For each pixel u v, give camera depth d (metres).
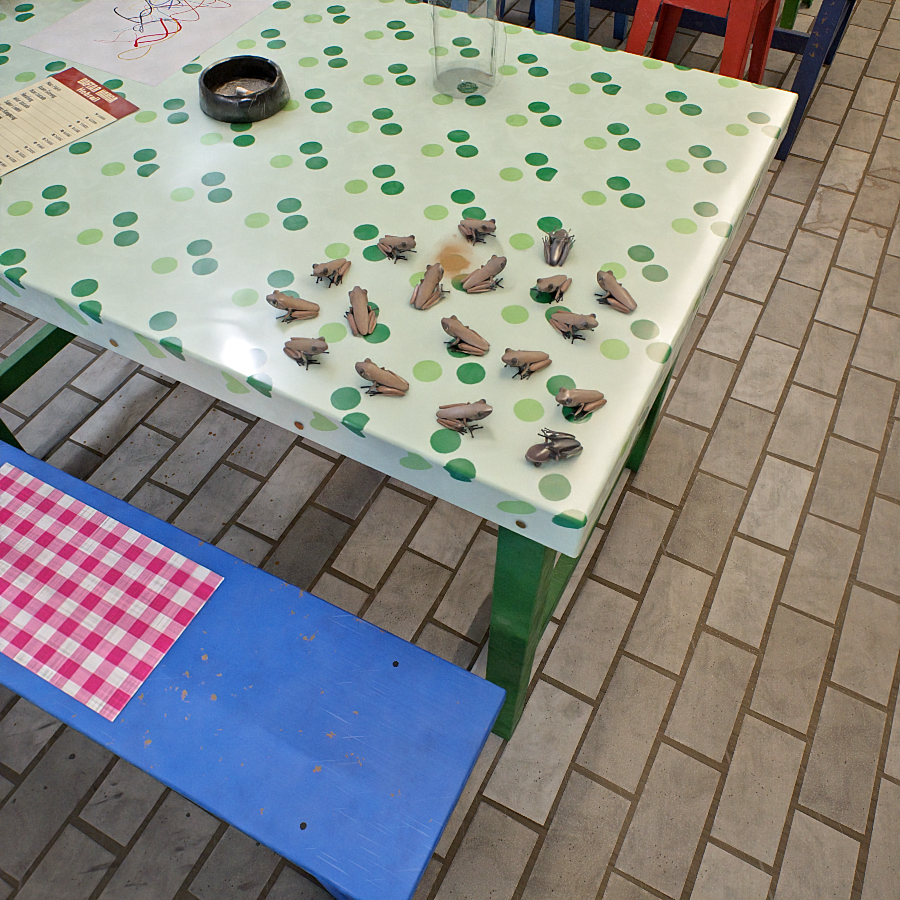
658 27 2.181
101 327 0.754
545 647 1.313
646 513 1.469
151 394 1.653
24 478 0.988
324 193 0.847
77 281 0.765
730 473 1.520
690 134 0.909
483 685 0.827
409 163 0.879
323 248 0.792
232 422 1.607
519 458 0.634
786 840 1.136
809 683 1.273
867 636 1.320
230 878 1.112
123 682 0.830
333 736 0.797
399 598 1.368
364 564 1.409
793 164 2.128
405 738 0.795
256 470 1.535
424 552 1.421
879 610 1.348
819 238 1.940
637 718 1.241
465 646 1.314
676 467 1.531
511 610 0.858
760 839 1.136
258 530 1.452
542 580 0.793
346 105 0.952
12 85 0.985
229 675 0.835
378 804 0.758
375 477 1.522
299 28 1.069
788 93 0.961
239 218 0.822
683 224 0.811
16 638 0.861
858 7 2.667
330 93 0.969
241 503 1.488
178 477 1.526
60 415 1.620
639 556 1.415
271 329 0.724
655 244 0.792
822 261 1.889
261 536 1.446
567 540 0.623
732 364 1.692
